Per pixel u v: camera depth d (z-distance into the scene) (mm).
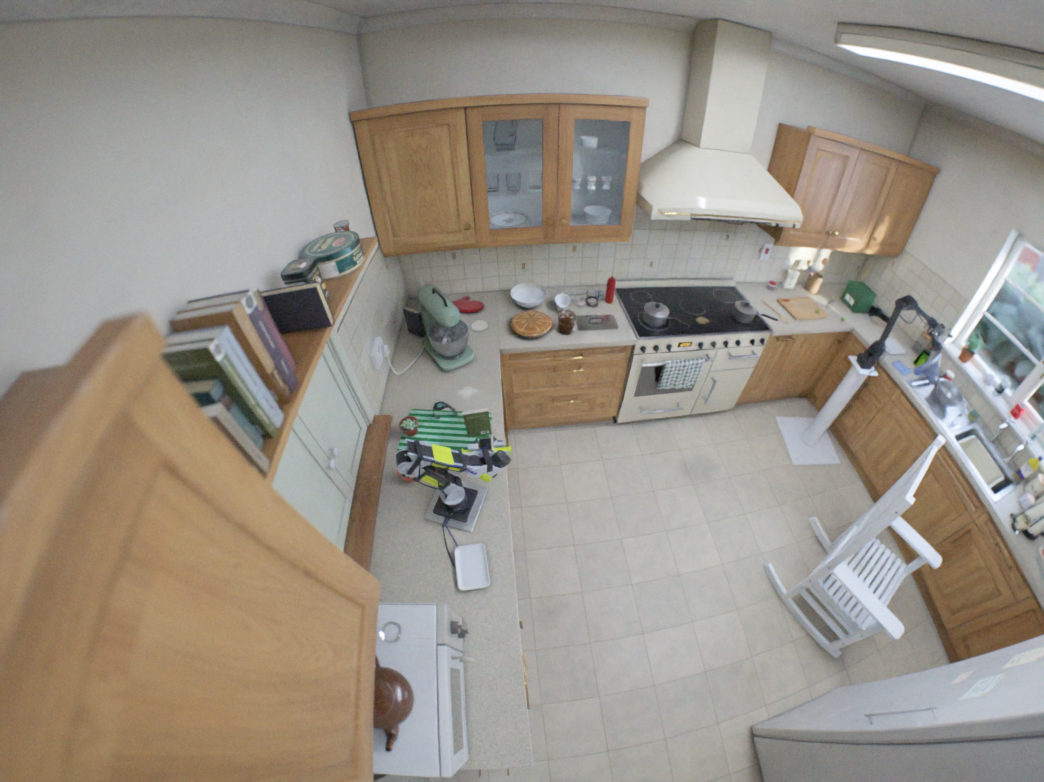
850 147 1642
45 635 97
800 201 1904
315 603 479
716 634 1715
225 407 534
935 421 1621
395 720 633
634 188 1830
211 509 320
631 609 1870
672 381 2386
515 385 2403
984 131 1226
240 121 703
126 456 214
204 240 637
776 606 1780
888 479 2011
